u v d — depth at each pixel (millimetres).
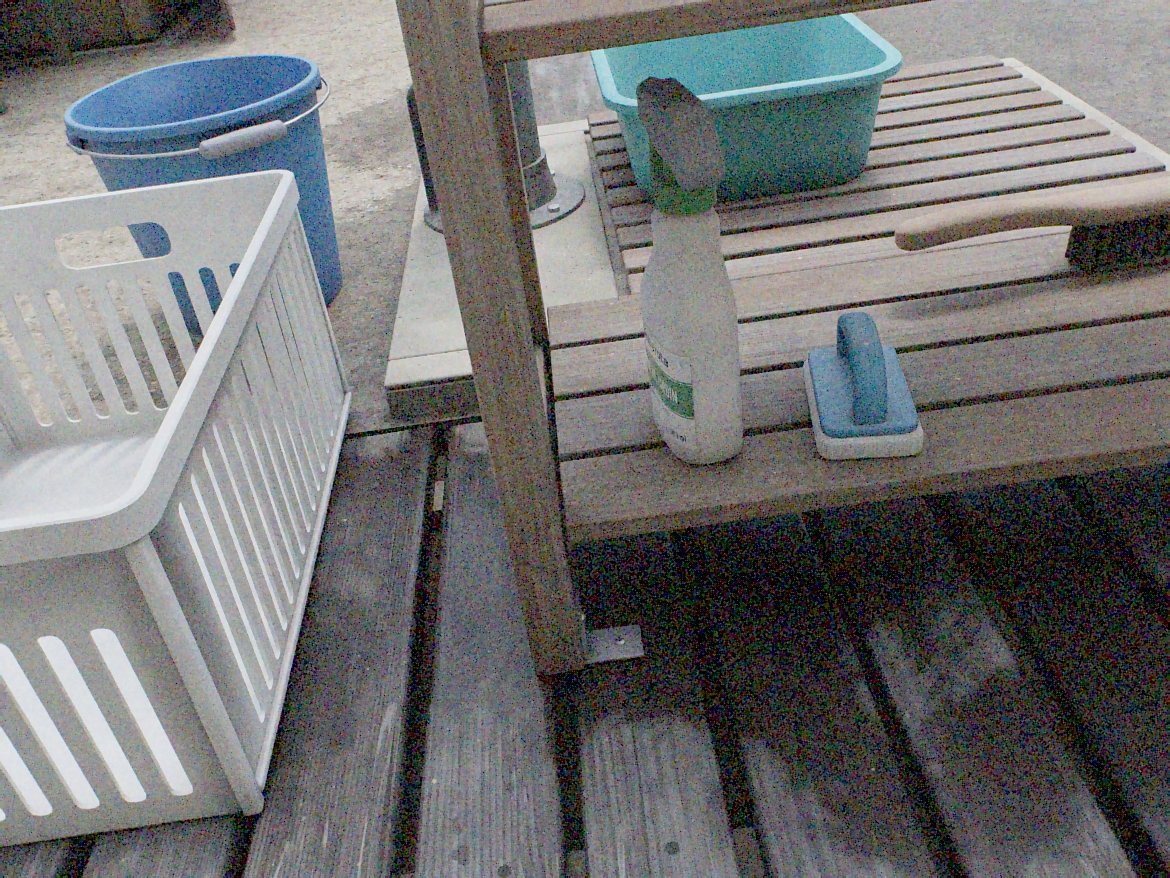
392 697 731
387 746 696
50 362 1248
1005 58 1763
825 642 726
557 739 689
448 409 1051
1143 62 1660
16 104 2324
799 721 673
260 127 1099
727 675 713
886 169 1255
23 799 644
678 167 586
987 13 2001
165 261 970
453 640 771
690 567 840
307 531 850
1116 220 833
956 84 1483
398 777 677
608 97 1181
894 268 904
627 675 723
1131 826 601
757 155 1196
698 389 667
